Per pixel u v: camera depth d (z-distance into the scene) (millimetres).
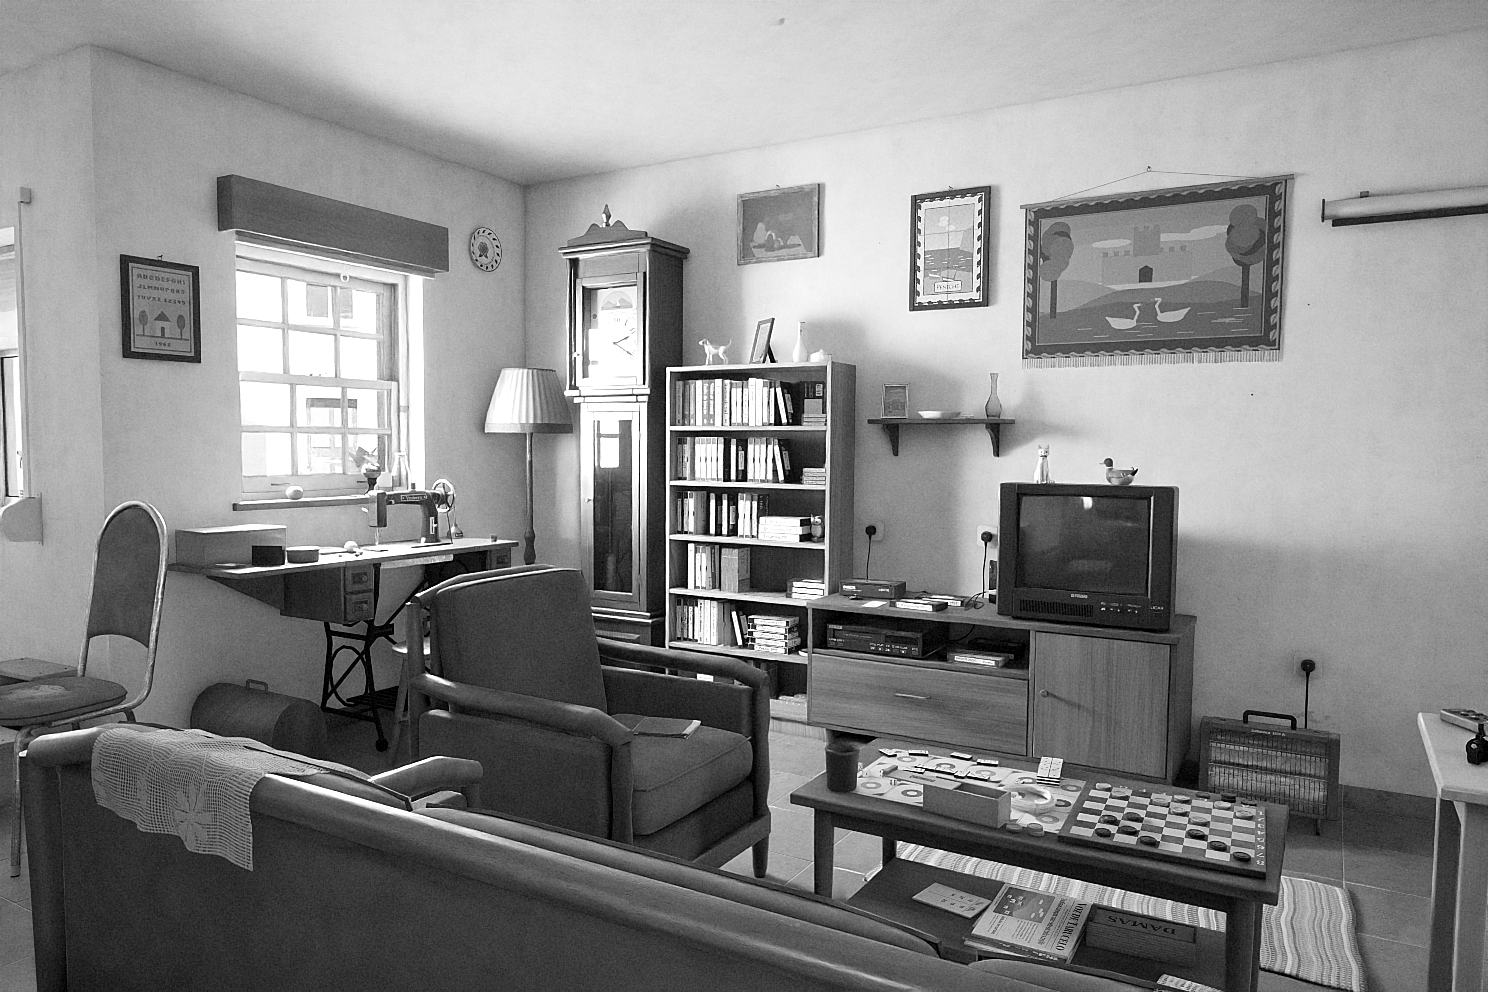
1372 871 2896
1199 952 2090
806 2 2974
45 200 3521
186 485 3668
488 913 918
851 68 3491
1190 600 3624
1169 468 3638
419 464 4636
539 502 5173
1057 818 2068
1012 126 3861
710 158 4553
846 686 3760
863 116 3998
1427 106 3198
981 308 3957
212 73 3588
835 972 715
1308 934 2506
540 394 4707
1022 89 3682
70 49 3377
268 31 3216
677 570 4522
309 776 1112
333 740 4084
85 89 3356
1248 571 3524
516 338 5109
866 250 4191
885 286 4156
